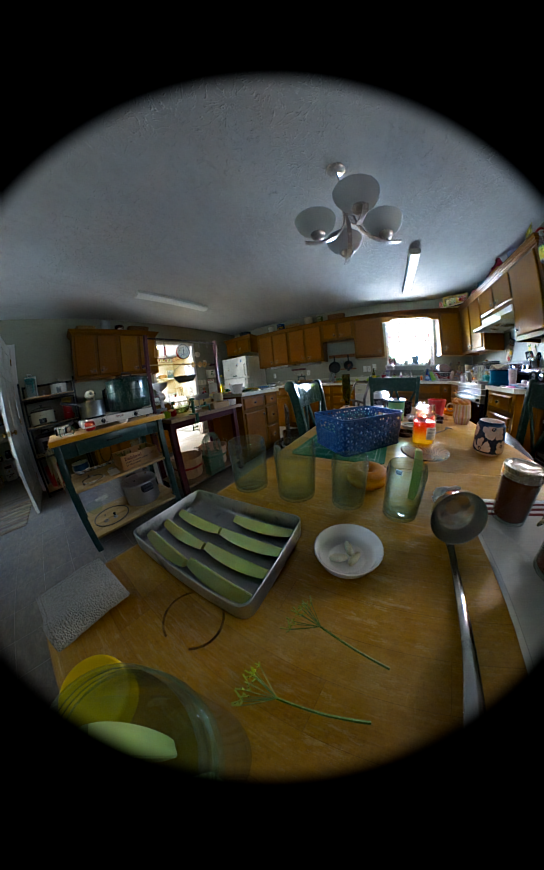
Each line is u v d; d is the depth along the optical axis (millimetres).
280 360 4251
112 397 1232
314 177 744
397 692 66
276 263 1889
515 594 91
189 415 1622
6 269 630
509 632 64
